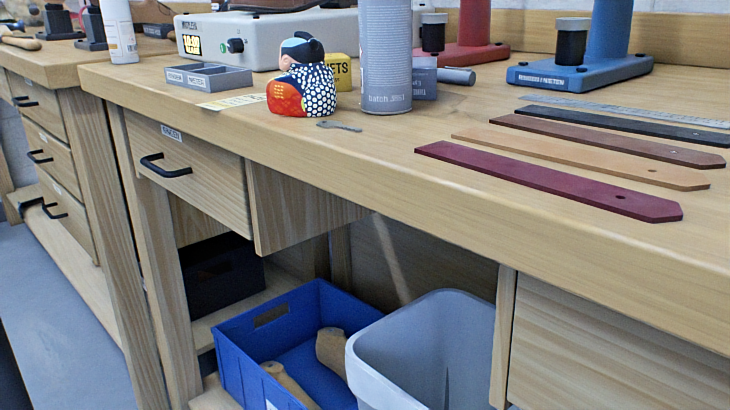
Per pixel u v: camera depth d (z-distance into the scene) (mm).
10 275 2093
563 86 605
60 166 1250
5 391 1015
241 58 823
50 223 2148
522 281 369
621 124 462
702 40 726
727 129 448
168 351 1141
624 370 328
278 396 1015
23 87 1322
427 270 1218
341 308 1318
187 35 939
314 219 721
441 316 906
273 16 845
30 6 1857
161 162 845
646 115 495
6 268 2147
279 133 497
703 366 291
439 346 923
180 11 1885
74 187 1198
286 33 816
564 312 350
